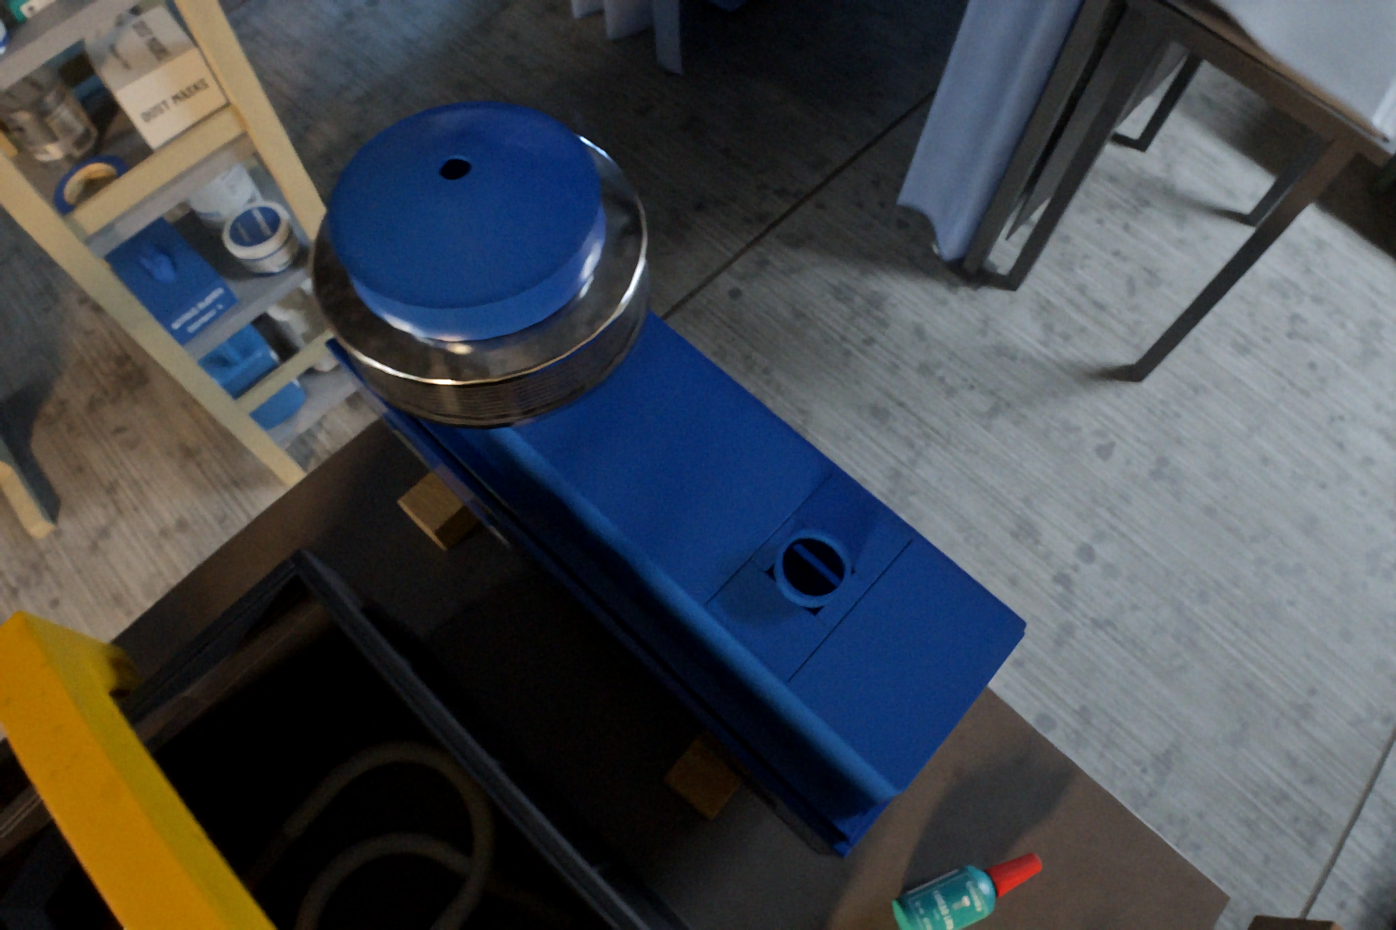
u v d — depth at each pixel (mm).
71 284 1843
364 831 570
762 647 436
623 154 2073
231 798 557
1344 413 1837
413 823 575
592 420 490
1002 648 441
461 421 478
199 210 1305
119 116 1125
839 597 450
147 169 998
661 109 2148
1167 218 2069
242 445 1682
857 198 2042
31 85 990
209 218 1324
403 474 706
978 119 1682
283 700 526
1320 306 1973
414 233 413
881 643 440
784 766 472
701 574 452
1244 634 1596
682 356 513
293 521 683
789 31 2308
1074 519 1690
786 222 1999
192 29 931
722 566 455
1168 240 2036
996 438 1765
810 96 2194
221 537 1593
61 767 354
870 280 1934
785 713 447
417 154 427
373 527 685
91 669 411
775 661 433
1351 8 1243
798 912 573
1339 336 1935
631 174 2045
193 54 984
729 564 455
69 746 359
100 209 980
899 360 1840
